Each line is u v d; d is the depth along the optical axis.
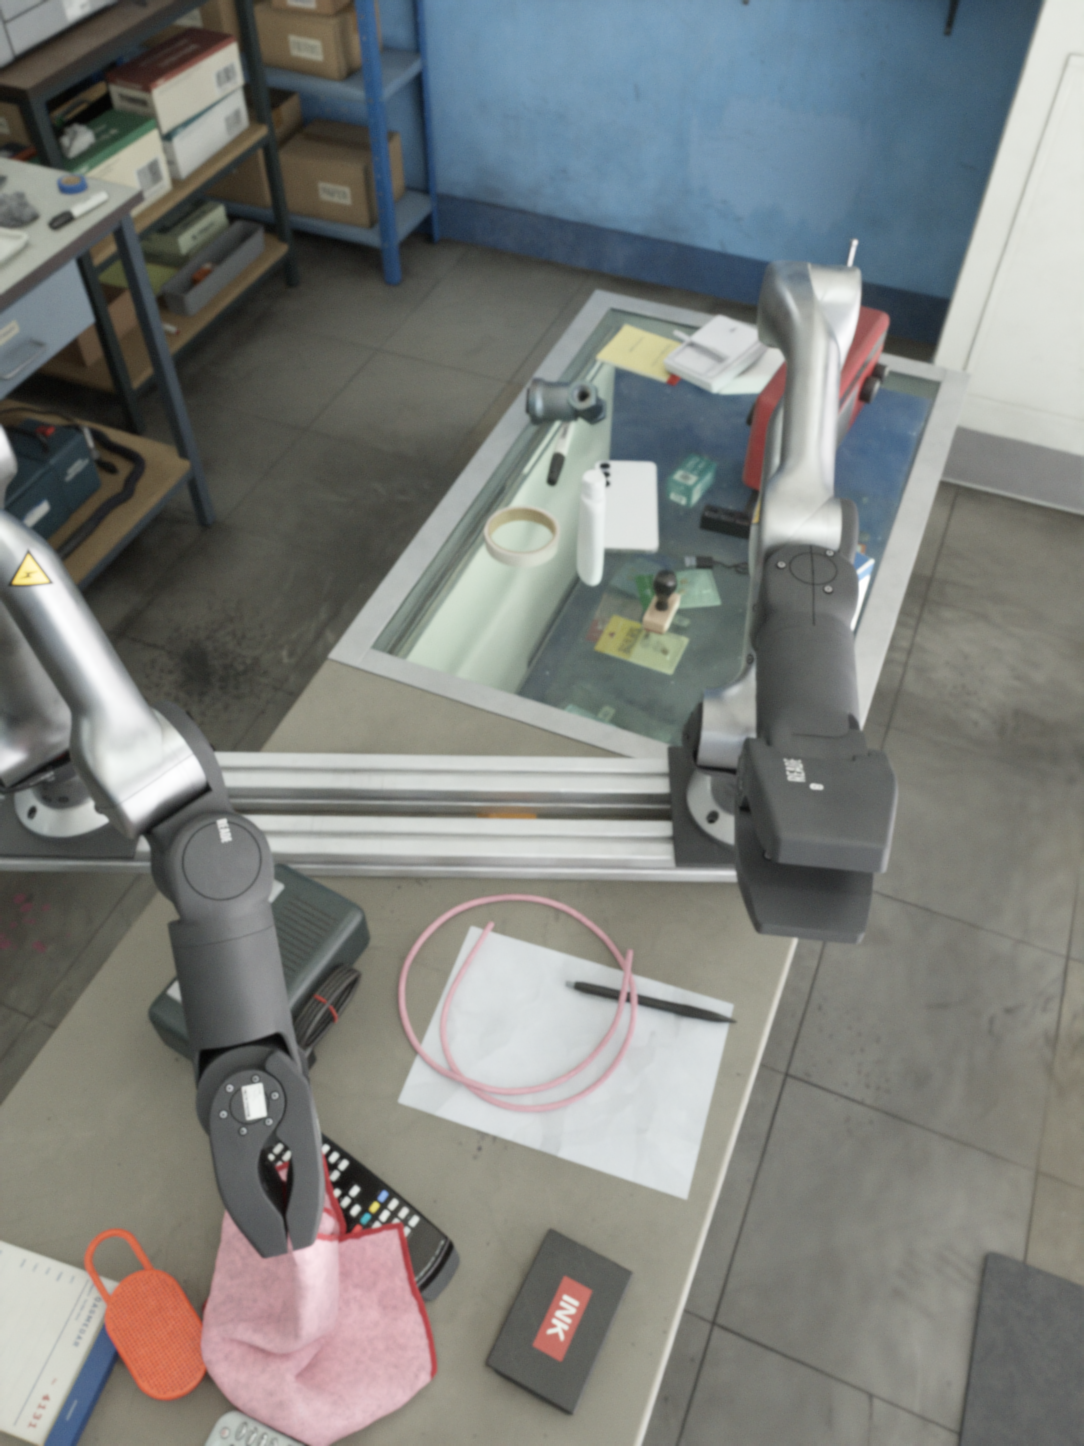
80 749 0.683
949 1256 1.704
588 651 1.800
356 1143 0.894
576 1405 0.767
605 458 1.860
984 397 2.638
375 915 1.023
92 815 1.016
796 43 2.820
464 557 1.373
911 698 2.399
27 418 2.431
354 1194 0.848
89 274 2.616
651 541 1.329
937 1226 1.731
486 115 3.269
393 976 0.985
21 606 0.646
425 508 2.782
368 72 2.973
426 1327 0.806
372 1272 0.818
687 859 1.006
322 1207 0.711
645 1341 0.807
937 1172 1.781
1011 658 2.471
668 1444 1.552
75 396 3.072
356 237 3.362
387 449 2.930
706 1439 1.556
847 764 0.656
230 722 2.355
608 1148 0.891
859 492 1.740
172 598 2.584
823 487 0.820
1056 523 2.750
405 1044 0.946
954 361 2.604
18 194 2.059
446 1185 0.874
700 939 1.008
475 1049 0.942
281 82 3.095
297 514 2.768
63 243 2.010
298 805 1.087
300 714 1.171
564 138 3.227
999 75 2.699
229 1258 0.824
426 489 2.828
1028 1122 1.831
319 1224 0.713
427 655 1.344
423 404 3.052
